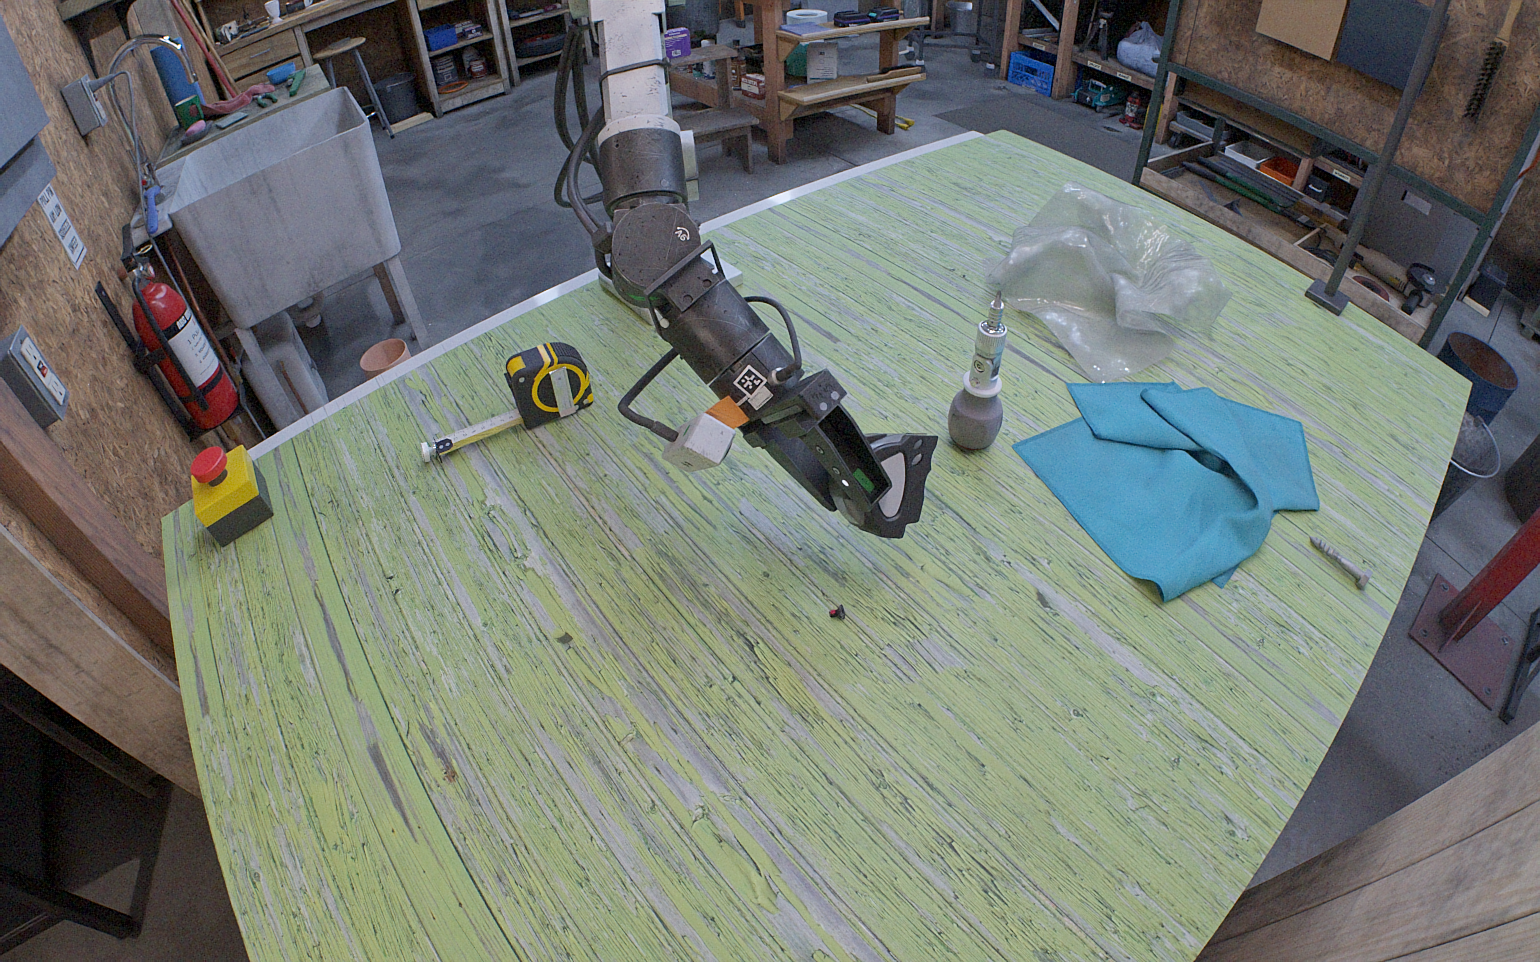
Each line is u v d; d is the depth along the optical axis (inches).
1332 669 19.10
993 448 25.90
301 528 24.05
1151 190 71.37
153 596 27.08
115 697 25.26
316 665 20.19
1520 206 89.31
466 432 26.55
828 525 23.73
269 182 47.48
